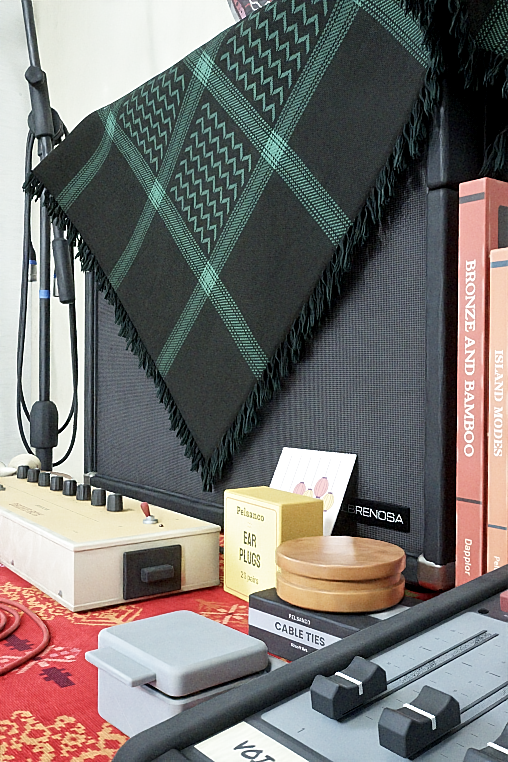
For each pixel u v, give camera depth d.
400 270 0.546
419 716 0.194
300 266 0.615
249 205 0.669
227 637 0.339
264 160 0.652
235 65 0.681
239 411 0.677
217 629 0.350
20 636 0.453
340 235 0.576
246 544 0.522
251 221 0.667
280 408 0.654
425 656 0.246
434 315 0.509
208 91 0.716
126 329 0.837
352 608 0.399
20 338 1.147
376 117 0.547
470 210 0.479
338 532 0.597
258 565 0.509
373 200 0.546
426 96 0.496
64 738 0.327
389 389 0.555
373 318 0.567
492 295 0.464
